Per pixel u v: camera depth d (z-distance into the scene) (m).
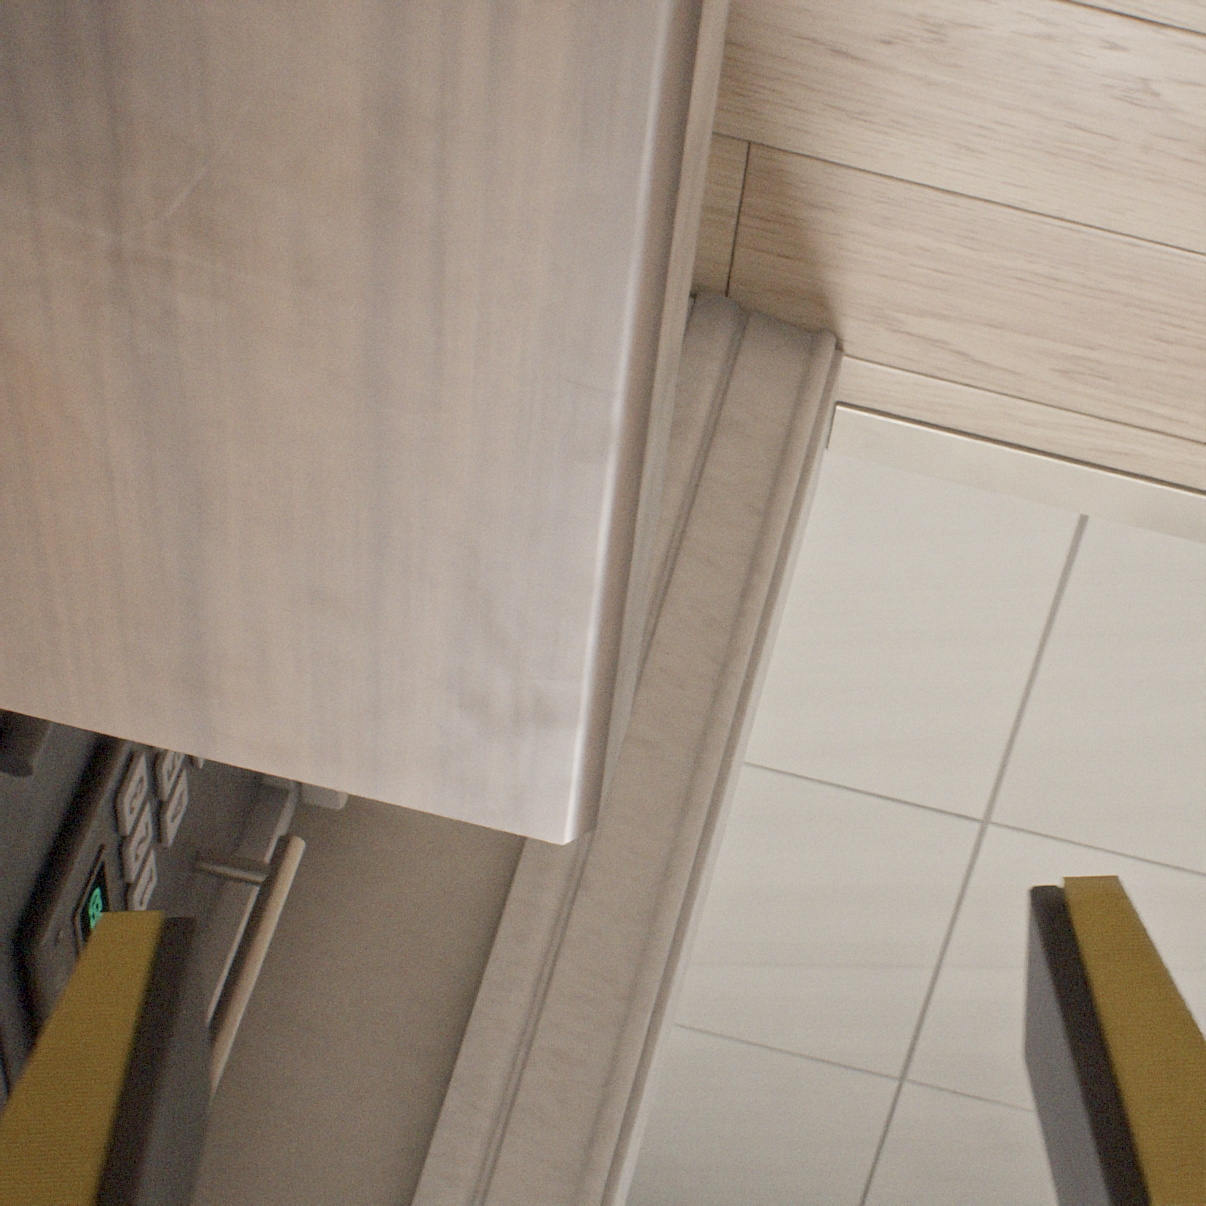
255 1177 1.202
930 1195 2.189
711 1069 2.101
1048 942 0.172
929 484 1.562
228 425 0.373
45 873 0.915
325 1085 1.229
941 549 1.602
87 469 0.386
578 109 0.319
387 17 0.314
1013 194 1.389
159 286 0.355
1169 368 1.461
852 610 1.658
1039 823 1.788
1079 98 1.335
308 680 0.414
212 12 0.318
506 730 0.415
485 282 0.344
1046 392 1.490
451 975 1.265
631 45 0.311
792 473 1.431
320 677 0.413
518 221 0.335
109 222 0.347
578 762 0.419
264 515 0.386
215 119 0.331
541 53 0.314
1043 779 1.752
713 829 1.325
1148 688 1.664
